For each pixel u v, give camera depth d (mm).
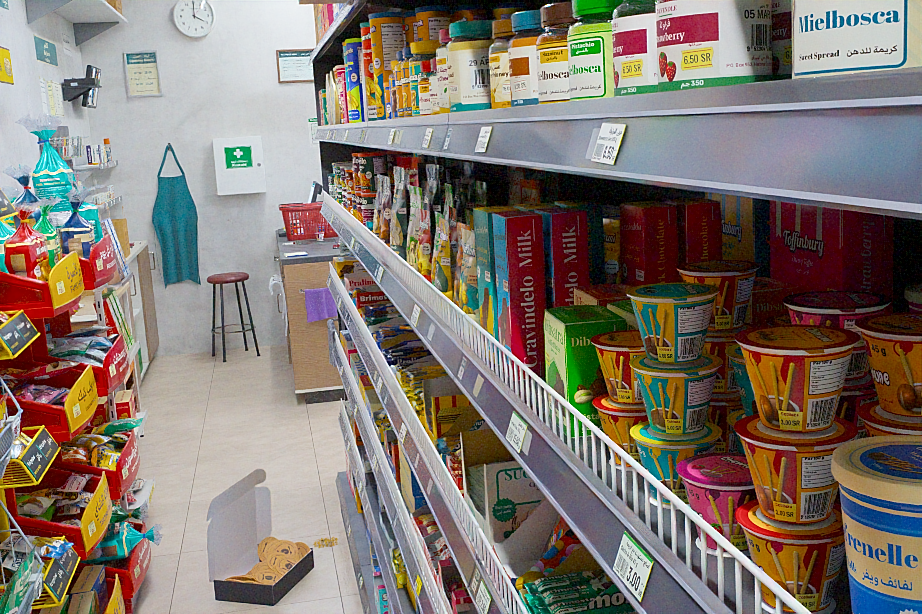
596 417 975
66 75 6890
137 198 7788
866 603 506
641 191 1882
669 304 752
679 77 637
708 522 700
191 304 7987
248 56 7774
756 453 602
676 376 760
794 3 494
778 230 1174
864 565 502
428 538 2168
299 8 7787
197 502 4762
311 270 6197
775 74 664
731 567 685
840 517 617
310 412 6155
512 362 1196
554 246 1183
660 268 1199
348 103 2888
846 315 676
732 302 864
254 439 5684
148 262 7749
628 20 719
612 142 695
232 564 3857
